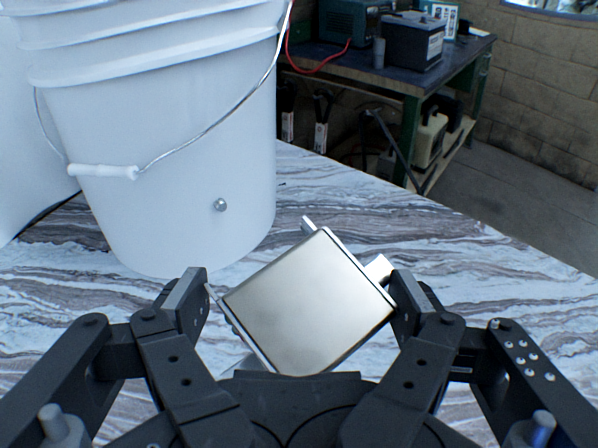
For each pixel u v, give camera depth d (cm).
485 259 46.1
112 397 9.4
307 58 117.1
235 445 5.2
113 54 24.3
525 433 6.3
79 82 24.5
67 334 8.8
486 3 188.4
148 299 41.9
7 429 5.5
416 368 7.4
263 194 44.6
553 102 195.7
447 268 45.2
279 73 129.6
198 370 7.4
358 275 13.3
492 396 9.2
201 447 5.0
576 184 211.8
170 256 41.0
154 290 42.9
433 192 201.3
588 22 159.2
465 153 235.5
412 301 11.6
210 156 34.4
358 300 12.8
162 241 39.2
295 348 11.9
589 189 206.8
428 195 199.2
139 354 9.8
